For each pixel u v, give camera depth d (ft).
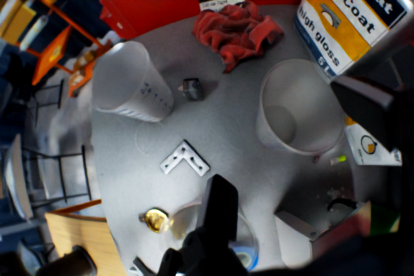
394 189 0.568
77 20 3.001
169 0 0.812
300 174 0.742
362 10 0.249
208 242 0.208
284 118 0.775
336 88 0.175
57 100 4.982
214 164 0.808
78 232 1.105
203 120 0.832
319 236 0.408
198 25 0.819
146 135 0.871
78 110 4.644
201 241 0.193
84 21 3.125
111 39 4.716
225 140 0.809
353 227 0.398
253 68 0.816
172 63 0.885
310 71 0.768
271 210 0.750
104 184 0.894
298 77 0.777
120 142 0.894
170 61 0.889
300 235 0.471
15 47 1.963
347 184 0.691
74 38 3.666
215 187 0.290
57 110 4.916
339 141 0.719
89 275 1.031
